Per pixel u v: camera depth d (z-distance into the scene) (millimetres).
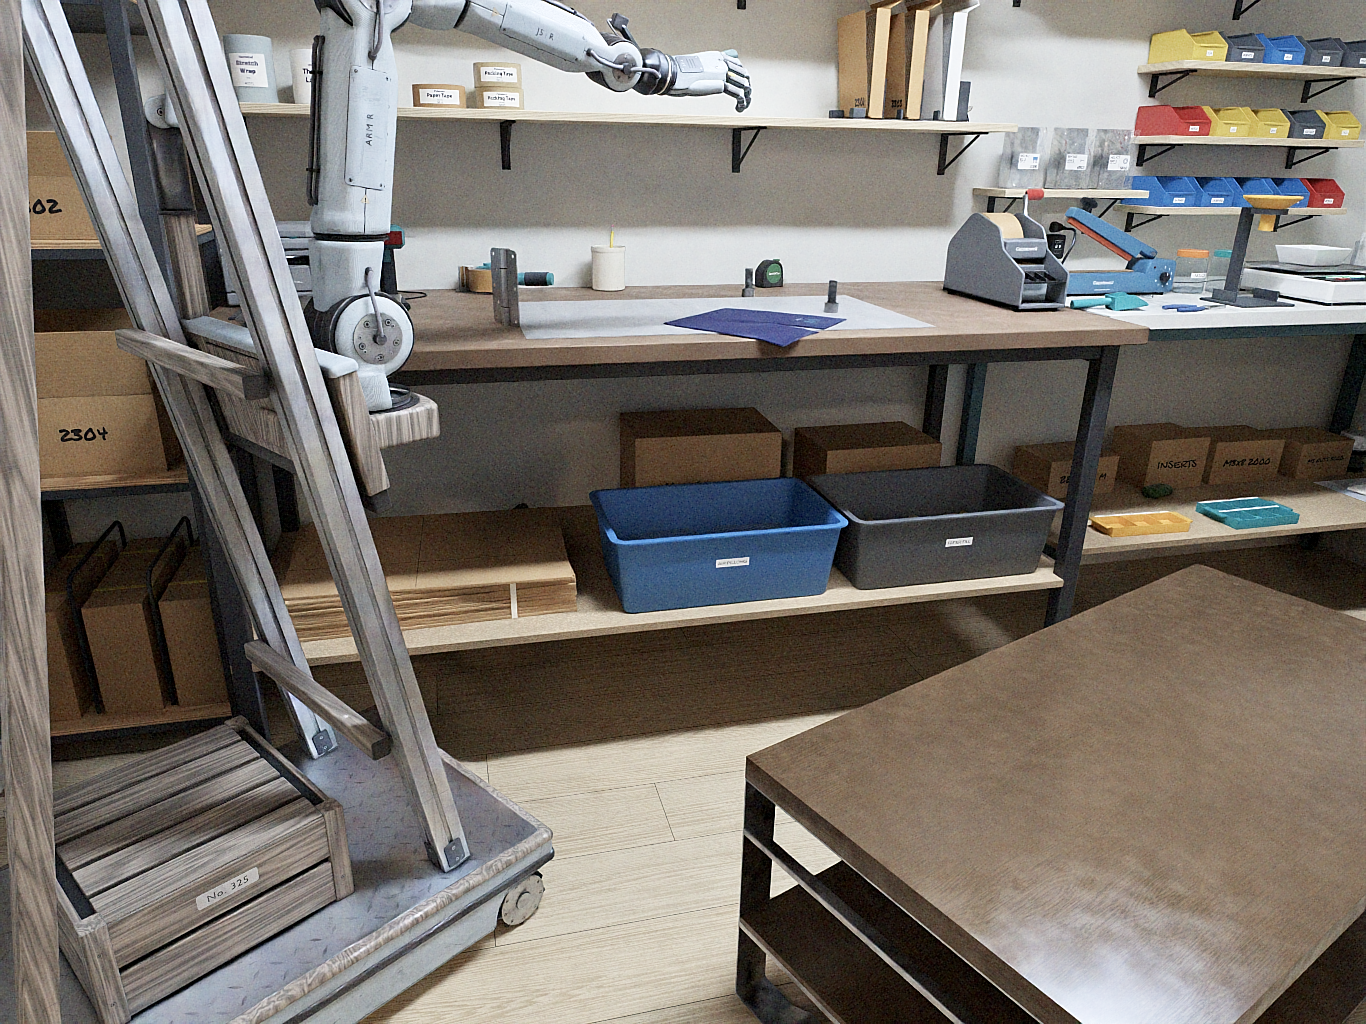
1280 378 2973
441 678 2313
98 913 1155
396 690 1290
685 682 2313
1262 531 2400
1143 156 2579
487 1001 1435
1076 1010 912
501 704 2208
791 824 1826
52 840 1012
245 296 1036
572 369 1663
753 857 1366
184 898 1209
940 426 2643
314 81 1188
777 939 1348
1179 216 2679
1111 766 1282
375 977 1341
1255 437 2748
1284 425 3045
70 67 1186
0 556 910
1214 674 1518
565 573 1875
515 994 1447
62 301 2068
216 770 1427
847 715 1389
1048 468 2575
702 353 1665
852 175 2404
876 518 2286
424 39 2062
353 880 1432
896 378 2639
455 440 2392
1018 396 2758
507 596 1869
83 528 2246
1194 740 1343
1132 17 2439
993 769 1271
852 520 1959
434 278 2242
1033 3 2363
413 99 1972
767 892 1412
